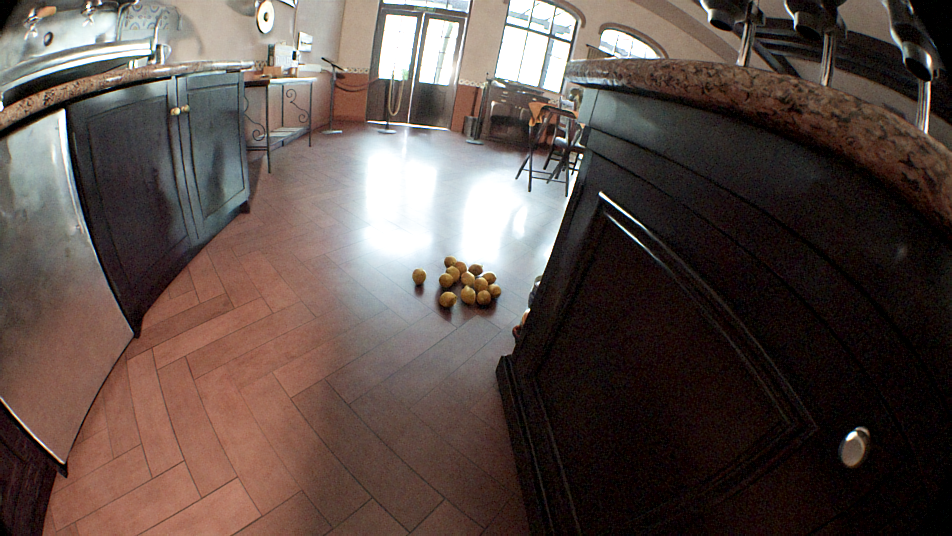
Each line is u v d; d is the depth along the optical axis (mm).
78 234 418
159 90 630
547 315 718
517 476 710
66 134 288
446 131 5220
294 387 805
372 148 3322
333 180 2259
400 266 1428
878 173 68
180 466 489
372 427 764
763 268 218
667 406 328
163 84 638
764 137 189
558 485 532
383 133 4237
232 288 1078
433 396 888
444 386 926
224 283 1090
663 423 327
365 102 4851
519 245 1824
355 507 573
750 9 265
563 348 626
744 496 178
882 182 70
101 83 339
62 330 354
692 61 229
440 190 2403
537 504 579
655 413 346
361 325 1075
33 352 227
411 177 2576
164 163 784
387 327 1092
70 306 394
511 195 2614
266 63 2209
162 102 671
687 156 298
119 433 454
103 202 509
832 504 78
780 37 2366
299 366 871
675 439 300
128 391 568
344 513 554
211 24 1237
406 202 2084
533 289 1253
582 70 459
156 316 840
